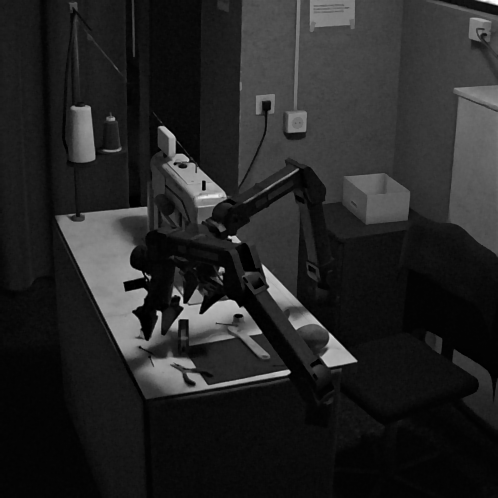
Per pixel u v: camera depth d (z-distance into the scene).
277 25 3.787
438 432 3.298
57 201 4.266
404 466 2.997
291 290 4.150
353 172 4.111
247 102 3.826
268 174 3.951
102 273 2.742
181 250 2.122
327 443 2.301
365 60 3.986
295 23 3.815
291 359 1.984
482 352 2.834
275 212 4.013
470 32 3.447
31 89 4.203
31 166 4.293
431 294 2.932
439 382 2.756
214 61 4.080
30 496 2.836
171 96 4.217
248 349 2.321
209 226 2.282
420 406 2.661
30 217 4.340
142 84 4.305
